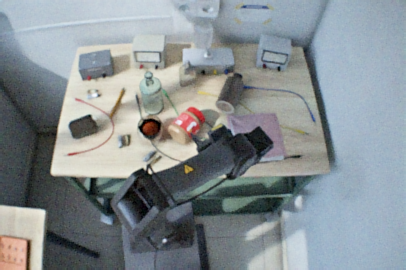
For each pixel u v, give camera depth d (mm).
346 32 983
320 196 1255
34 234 879
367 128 886
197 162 598
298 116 1154
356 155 958
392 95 740
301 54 1297
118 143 1058
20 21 1112
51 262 1626
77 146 1060
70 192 1836
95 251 1685
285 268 1646
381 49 775
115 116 1120
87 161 1037
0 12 1041
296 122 1141
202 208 1680
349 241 966
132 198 568
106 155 1050
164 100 1158
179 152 1068
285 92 1200
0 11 1036
